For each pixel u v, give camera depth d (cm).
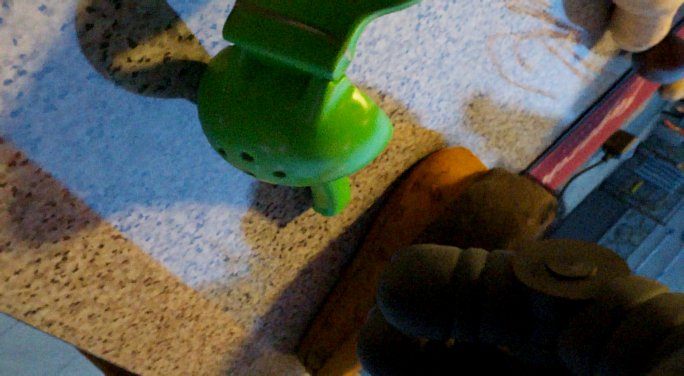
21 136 19.5
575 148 83.9
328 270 48.1
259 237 36.2
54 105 19.6
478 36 39.0
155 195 26.6
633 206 1020.7
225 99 20.7
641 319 7.9
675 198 1043.8
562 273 8.7
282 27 18.4
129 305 31.0
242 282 38.6
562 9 46.4
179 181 27.2
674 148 1088.3
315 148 20.7
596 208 983.9
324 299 52.2
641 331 7.8
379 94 34.9
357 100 20.6
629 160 1081.7
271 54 18.8
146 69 21.5
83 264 26.2
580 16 50.5
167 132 24.5
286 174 21.7
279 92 20.1
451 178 44.8
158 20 20.4
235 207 32.0
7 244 22.2
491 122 52.2
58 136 20.6
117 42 19.8
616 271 8.7
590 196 994.0
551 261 8.9
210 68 21.6
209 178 28.6
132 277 29.5
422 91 38.6
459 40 37.4
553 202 45.0
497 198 43.2
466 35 37.6
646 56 67.7
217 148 22.2
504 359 9.9
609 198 990.8
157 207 27.3
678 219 1029.5
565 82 60.3
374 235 47.5
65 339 28.9
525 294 8.6
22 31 17.1
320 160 21.1
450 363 10.2
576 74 61.3
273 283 42.2
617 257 9.0
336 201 35.0
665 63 67.3
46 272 24.8
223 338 42.5
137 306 31.6
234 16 18.6
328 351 53.4
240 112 20.5
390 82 34.8
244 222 33.7
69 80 19.4
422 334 9.2
